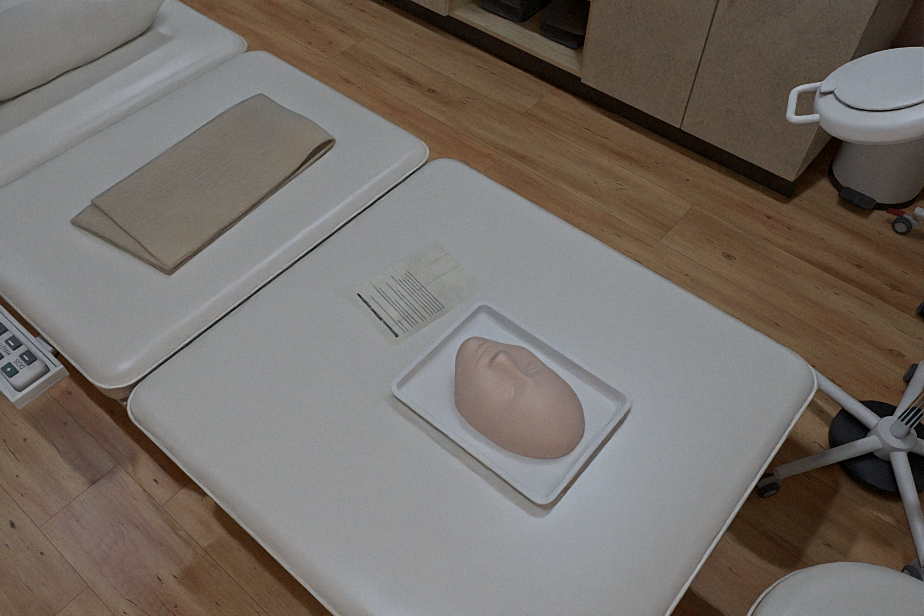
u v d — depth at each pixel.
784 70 1.913
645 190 2.217
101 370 1.094
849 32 1.756
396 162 1.365
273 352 1.103
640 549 0.928
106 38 1.514
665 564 0.919
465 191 1.313
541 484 0.976
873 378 1.822
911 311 1.947
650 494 0.972
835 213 2.163
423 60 2.607
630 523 0.948
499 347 1.022
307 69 2.571
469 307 1.156
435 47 2.655
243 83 1.497
